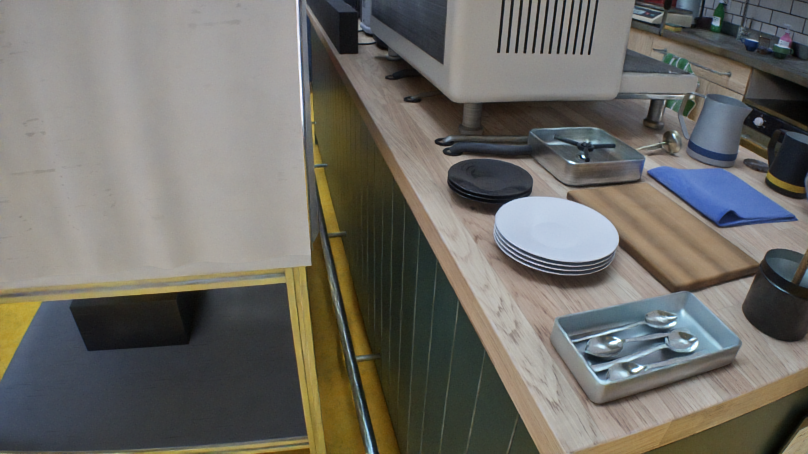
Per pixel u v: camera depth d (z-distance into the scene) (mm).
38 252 730
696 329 450
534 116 1016
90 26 598
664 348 418
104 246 747
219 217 774
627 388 374
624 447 360
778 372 398
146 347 1326
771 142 793
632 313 458
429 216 639
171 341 1332
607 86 863
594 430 355
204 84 667
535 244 536
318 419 1092
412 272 913
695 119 2516
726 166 823
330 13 1651
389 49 1422
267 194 776
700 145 832
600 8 785
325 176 2879
